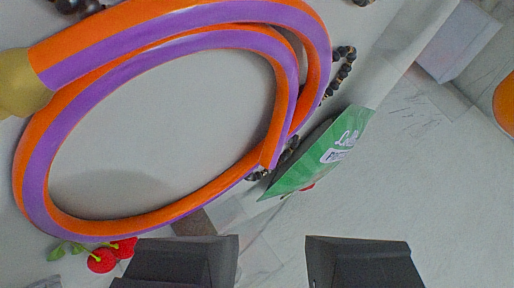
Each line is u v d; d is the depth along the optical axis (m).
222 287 0.120
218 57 0.162
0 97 0.078
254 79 0.200
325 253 0.111
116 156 0.170
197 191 0.274
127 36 0.089
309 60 0.190
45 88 0.086
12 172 0.118
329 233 0.589
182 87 0.162
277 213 0.575
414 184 0.816
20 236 0.164
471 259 0.698
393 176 0.800
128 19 0.087
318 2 0.177
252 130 0.256
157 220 0.245
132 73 0.112
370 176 0.760
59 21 0.094
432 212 0.764
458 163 1.016
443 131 1.142
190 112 0.184
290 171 0.350
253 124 0.249
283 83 0.200
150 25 0.091
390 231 0.656
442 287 0.599
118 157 0.172
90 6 0.089
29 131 0.107
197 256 0.093
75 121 0.111
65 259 0.222
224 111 0.207
